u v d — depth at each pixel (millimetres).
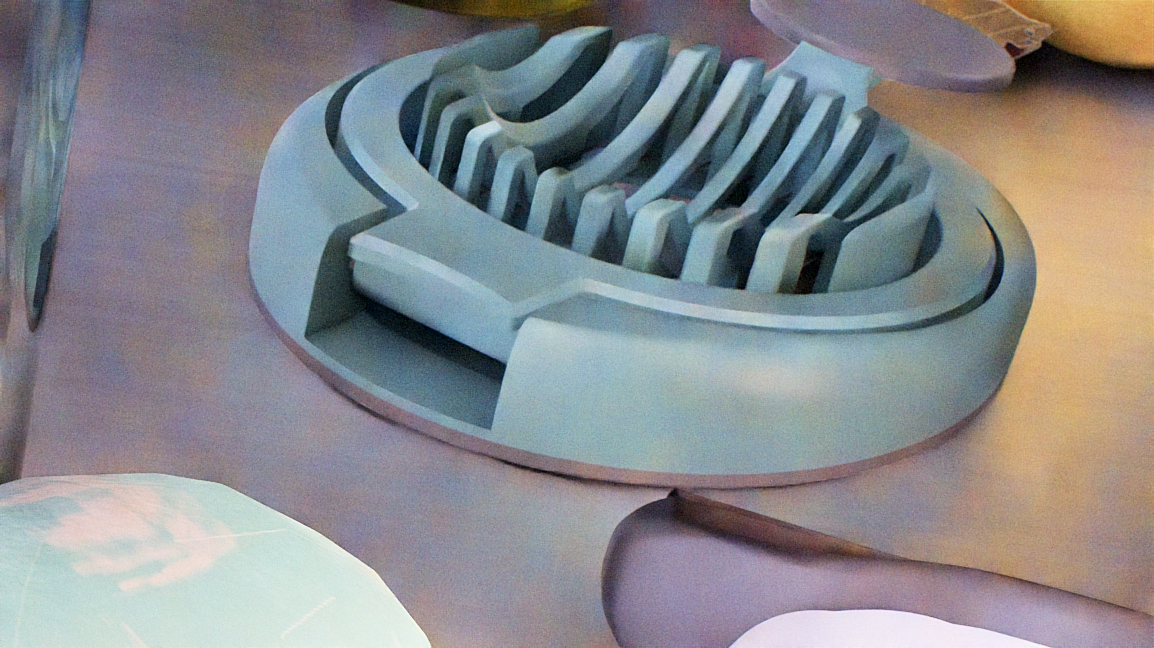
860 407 334
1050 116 468
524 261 336
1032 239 418
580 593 307
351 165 360
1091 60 489
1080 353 385
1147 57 478
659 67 398
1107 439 362
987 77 396
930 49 402
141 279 358
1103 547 336
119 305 350
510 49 388
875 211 359
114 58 423
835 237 351
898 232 349
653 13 481
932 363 340
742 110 395
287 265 344
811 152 390
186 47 432
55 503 110
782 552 219
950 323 344
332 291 342
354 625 109
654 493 330
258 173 393
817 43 400
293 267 342
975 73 396
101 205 375
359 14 457
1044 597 214
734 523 224
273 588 108
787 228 341
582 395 324
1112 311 399
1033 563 329
